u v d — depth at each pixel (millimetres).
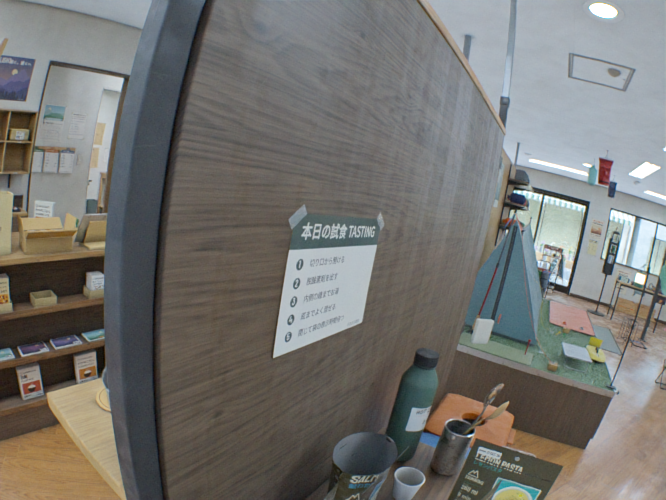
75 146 3614
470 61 2778
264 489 460
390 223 581
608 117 2908
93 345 1604
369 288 575
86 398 518
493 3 1722
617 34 1484
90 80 3485
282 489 505
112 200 234
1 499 859
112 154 3207
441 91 637
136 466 270
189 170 256
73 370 1630
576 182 7357
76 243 1576
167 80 221
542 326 3226
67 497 1065
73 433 435
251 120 293
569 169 6538
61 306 1416
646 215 6569
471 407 1357
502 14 1820
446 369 1397
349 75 389
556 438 2146
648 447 1997
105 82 3668
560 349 2653
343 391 596
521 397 2268
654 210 6453
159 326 269
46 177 3394
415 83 536
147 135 223
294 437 495
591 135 3731
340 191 437
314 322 458
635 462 1835
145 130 221
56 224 1503
